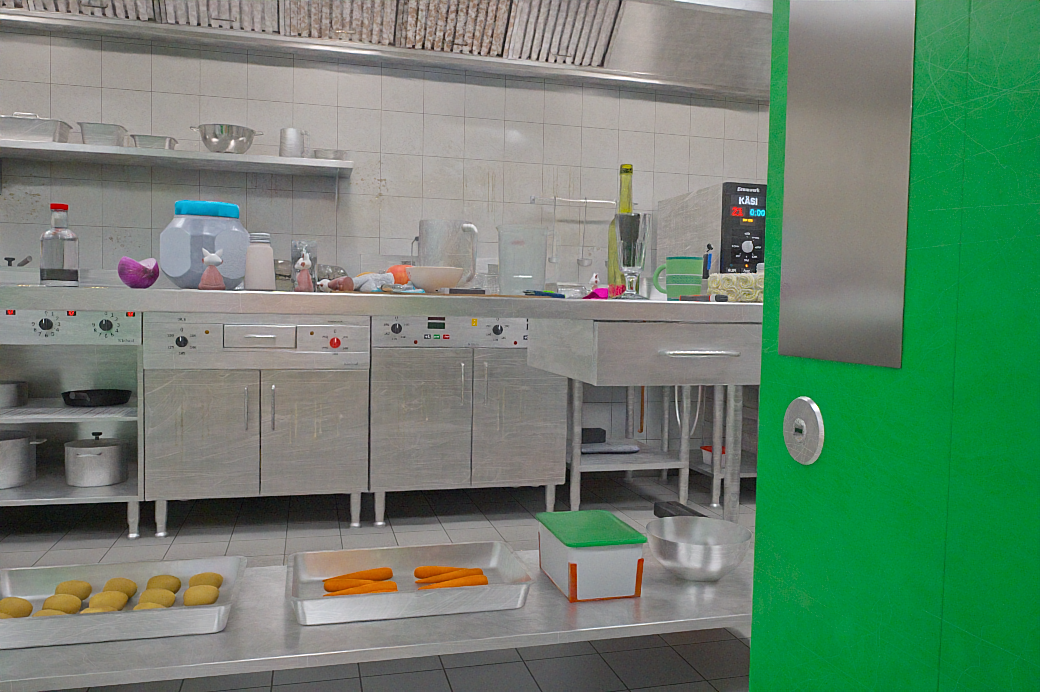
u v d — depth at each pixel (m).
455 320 3.133
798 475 0.551
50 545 2.829
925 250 0.433
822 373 0.525
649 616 1.706
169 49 3.499
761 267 2.072
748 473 3.583
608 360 1.588
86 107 3.425
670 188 4.163
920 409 0.435
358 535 3.041
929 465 0.428
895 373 0.455
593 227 4.063
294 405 2.999
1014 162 0.375
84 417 2.854
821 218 0.525
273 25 3.475
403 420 3.110
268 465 2.986
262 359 2.950
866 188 0.480
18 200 3.376
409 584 1.871
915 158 0.440
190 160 3.325
